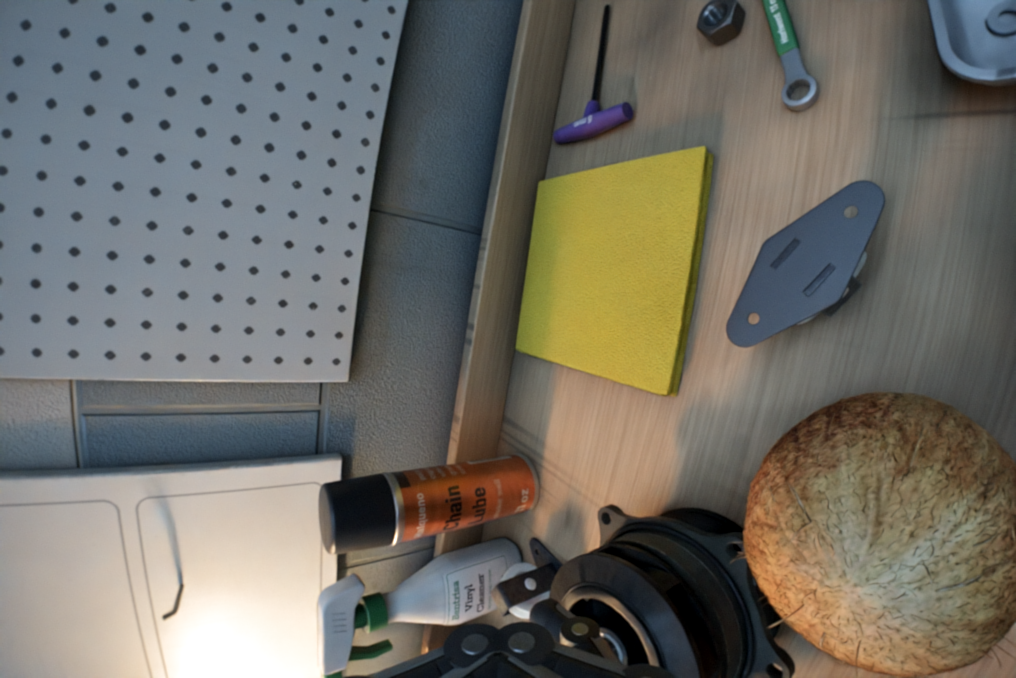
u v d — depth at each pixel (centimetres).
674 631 16.8
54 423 24.0
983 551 8.1
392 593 35.3
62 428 24.4
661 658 16.8
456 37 36.0
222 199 27.2
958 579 8.1
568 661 8.8
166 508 28.8
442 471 36.5
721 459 25.9
